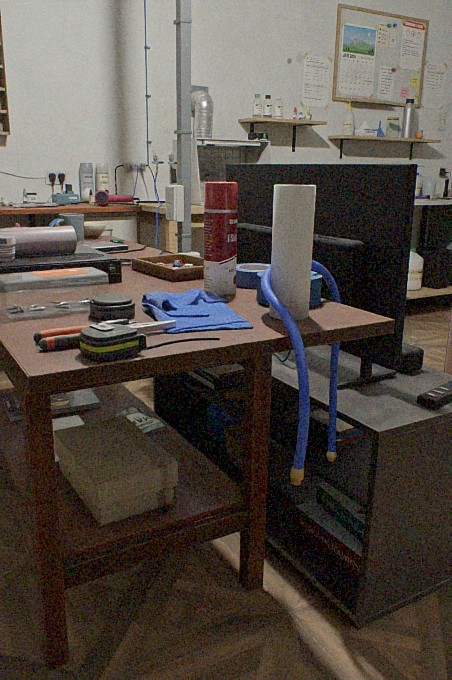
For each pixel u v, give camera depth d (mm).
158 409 2144
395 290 1258
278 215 958
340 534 1442
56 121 3022
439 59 4200
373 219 1282
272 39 3512
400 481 1209
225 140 3051
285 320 906
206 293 1116
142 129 3255
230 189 1124
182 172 2087
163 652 1246
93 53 3029
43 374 723
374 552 1225
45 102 2973
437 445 1242
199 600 1397
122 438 1441
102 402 1943
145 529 1265
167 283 1297
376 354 1338
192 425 2208
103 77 3083
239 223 1759
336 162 3973
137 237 3302
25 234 1262
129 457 1347
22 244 1257
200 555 1559
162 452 1374
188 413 2214
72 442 1417
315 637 1291
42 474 1080
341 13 3690
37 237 1272
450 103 4359
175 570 1500
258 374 1273
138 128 3243
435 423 1220
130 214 2938
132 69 3147
